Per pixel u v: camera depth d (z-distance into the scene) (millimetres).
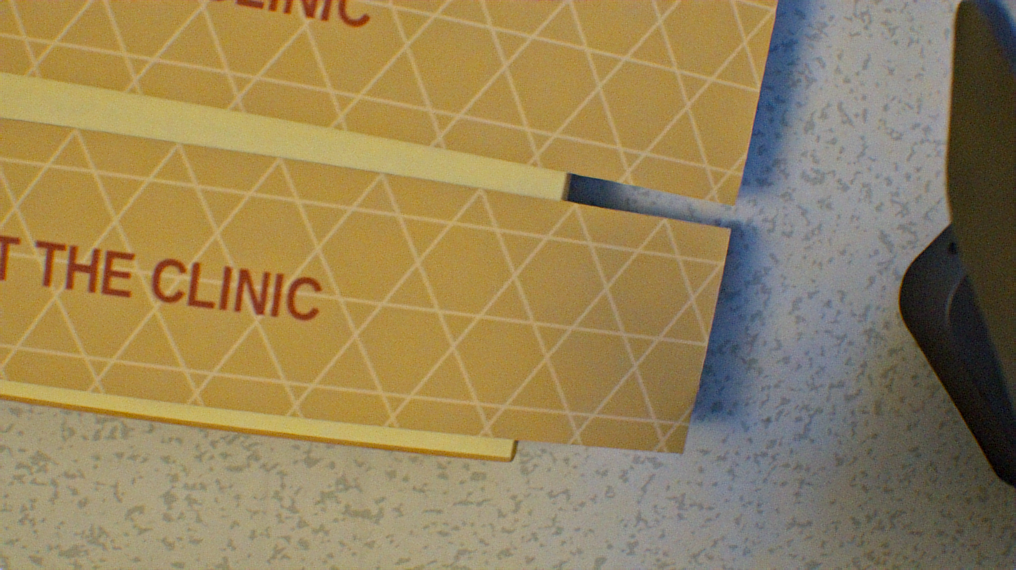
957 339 257
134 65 199
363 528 249
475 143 218
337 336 218
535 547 261
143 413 212
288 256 213
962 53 69
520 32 216
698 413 266
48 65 195
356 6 207
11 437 225
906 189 270
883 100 264
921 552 293
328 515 247
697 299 237
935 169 271
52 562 232
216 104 204
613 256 230
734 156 233
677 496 269
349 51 209
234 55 203
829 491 280
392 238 217
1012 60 60
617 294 232
